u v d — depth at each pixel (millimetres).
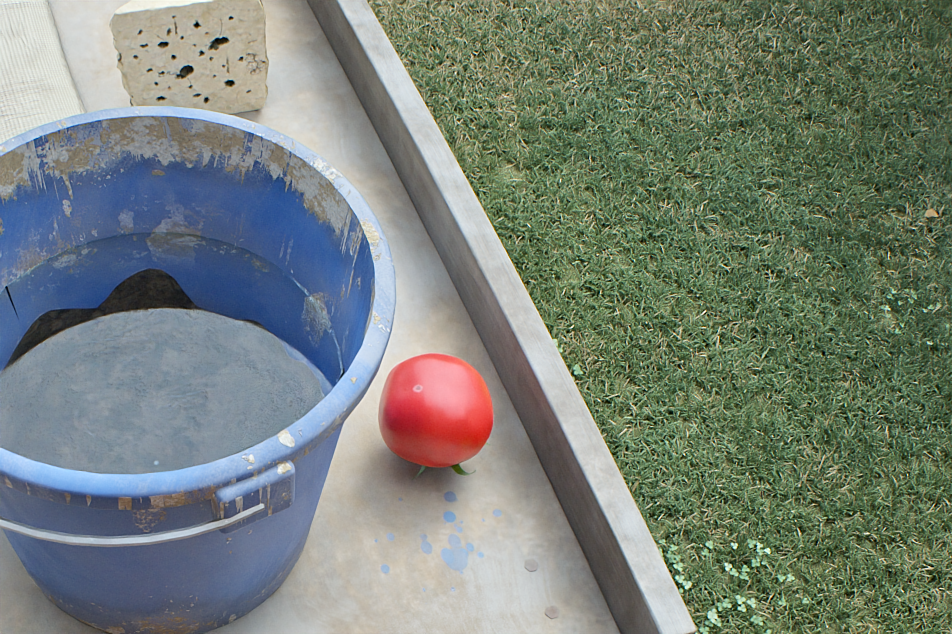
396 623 802
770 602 1722
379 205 950
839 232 2004
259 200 749
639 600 759
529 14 2217
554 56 2169
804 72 2170
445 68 2155
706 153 2062
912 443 1823
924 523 1775
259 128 720
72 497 623
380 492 843
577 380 1869
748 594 1727
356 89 996
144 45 925
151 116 727
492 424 817
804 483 1789
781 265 1966
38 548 727
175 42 926
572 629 800
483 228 875
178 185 760
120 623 780
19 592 812
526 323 839
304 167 714
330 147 976
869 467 1803
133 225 781
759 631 1687
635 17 2231
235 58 949
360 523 833
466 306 903
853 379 1881
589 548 811
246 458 624
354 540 828
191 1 903
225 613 785
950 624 1707
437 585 814
